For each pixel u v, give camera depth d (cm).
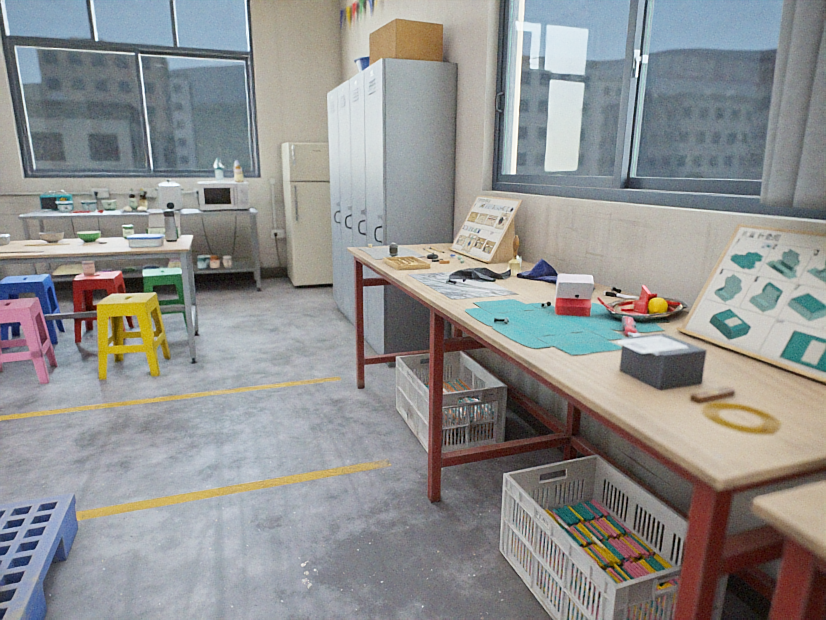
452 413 237.5
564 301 162.0
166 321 445.3
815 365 113.8
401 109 309.2
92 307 416.5
